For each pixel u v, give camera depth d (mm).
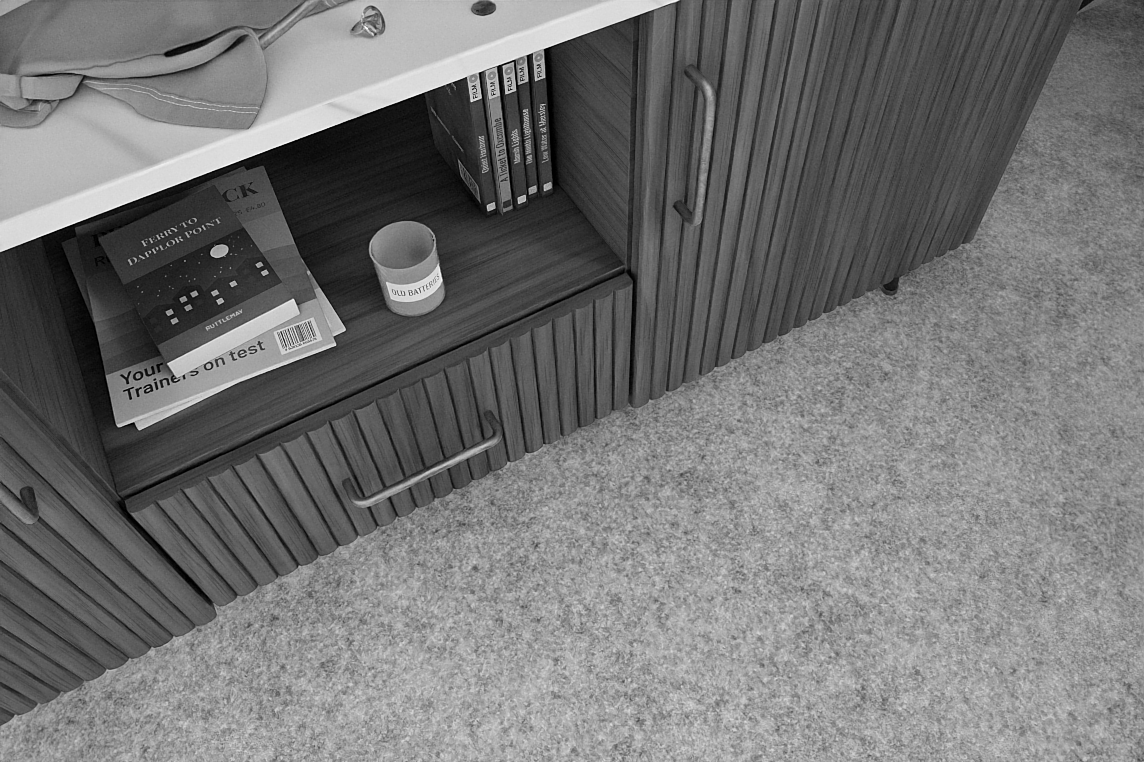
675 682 1080
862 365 1336
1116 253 1451
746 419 1288
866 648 1097
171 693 1085
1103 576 1140
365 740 1049
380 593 1152
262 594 1155
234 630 1128
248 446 822
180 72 603
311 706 1073
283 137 586
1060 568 1148
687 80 745
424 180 1011
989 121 1048
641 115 763
